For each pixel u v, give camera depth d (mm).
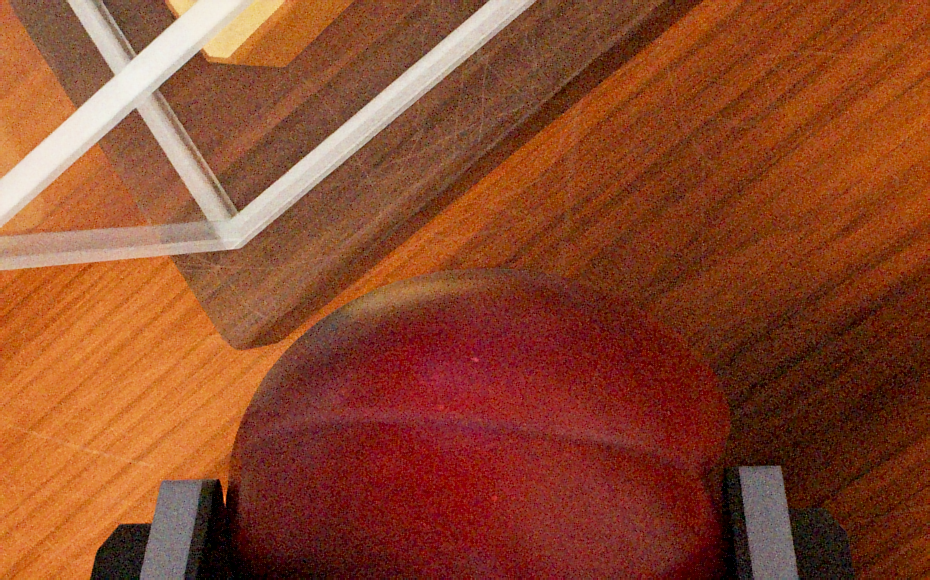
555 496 256
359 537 257
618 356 267
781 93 404
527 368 262
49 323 473
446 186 416
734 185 409
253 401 277
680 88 412
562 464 257
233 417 456
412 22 376
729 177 409
